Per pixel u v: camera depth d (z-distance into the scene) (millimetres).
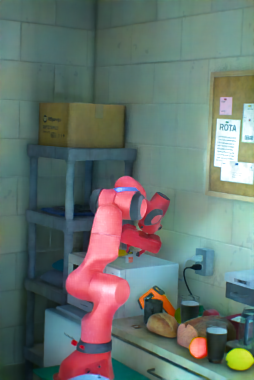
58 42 3893
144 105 3650
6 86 3748
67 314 3393
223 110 3136
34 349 3887
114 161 3888
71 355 2616
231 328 2779
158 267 3227
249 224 3056
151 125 3606
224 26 3150
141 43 3656
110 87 3900
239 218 3105
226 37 3141
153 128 3593
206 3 3242
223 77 3140
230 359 2462
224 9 3147
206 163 3235
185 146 3391
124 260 3326
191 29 3333
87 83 4020
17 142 3815
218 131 3175
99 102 3994
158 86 3550
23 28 3769
